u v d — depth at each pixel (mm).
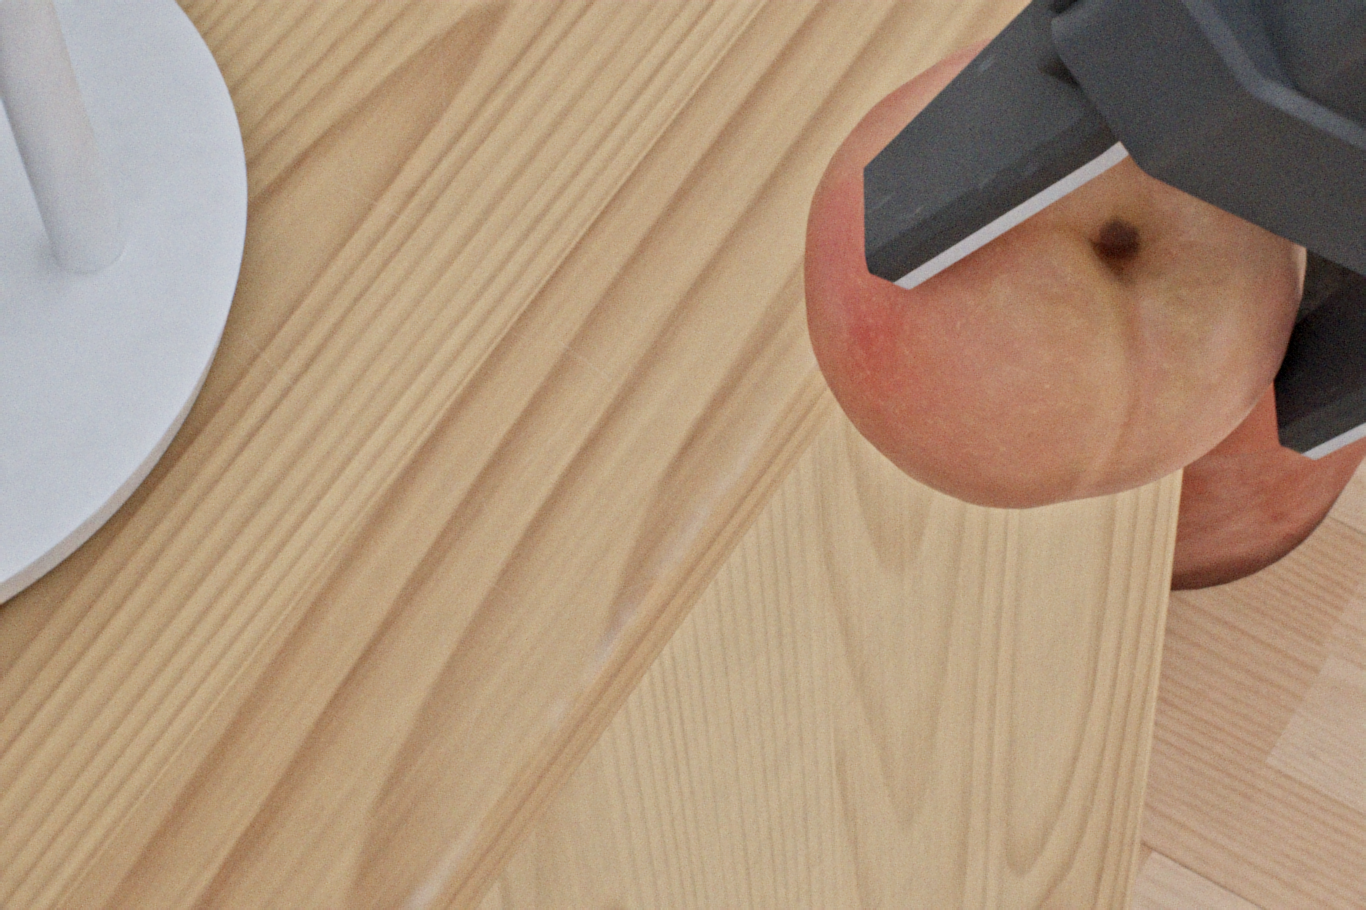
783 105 695
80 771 626
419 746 625
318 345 672
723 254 677
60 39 614
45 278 665
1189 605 1616
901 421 546
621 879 733
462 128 697
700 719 731
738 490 655
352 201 690
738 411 658
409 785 621
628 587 640
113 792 624
